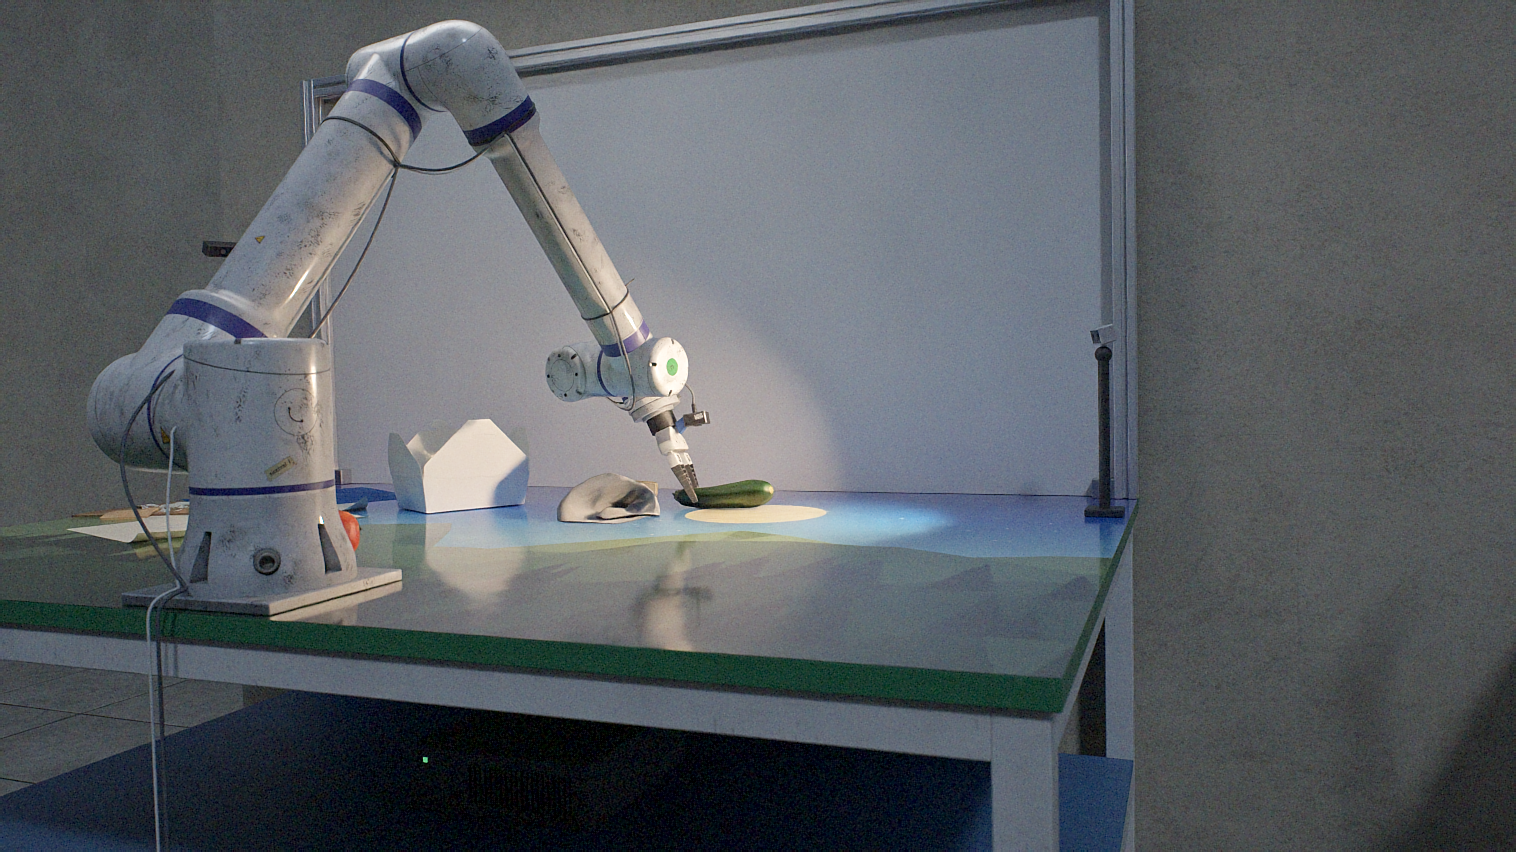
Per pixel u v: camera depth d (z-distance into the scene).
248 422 1.252
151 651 1.260
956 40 2.178
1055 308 2.135
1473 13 1.901
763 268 2.345
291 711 2.495
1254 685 2.078
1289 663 2.054
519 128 1.645
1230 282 2.060
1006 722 0.916
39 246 4.438
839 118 2.271
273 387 1.262
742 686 0.999
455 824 1.838
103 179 4.291
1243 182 2.044
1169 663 2.131
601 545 1.647
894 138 2.232
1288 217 2.020
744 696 0.999
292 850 1.751
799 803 1.894
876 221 2.253
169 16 4.128
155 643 1.257
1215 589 2.095
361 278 2.722
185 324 1.412
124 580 1.442
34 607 1.311
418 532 1.835
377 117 1.613
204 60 4.076
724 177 2.367
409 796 1.967
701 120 2.380
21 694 3.567
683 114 2.394
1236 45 2.038
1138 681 2.154
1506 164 1.894
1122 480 2.068
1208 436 2.087
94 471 4.385
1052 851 0.909
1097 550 1.501
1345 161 1.982
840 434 2.302
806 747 2.176
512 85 1.629
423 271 2.656
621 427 2.484
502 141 1.643
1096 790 1.922
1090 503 2.016
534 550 1.614
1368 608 2.003
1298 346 2.024
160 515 2.154
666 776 2.036
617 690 1.046
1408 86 1.941
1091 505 1.889
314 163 1.560
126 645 1.273
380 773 2.086
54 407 4.450
